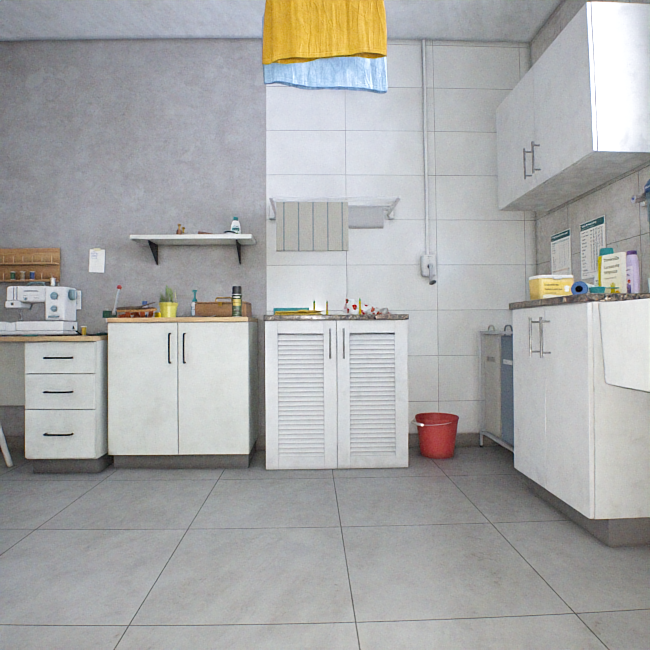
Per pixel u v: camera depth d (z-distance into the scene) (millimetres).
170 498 2118
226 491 2212
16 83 3004
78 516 1904
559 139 2171
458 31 2991
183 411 2541
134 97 3024
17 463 2663
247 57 3050
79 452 2431
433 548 1617
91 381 2442
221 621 1212
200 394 2545
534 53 3039
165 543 1665
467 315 3051
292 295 3022
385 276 3042
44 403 2432
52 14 2768
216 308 2759
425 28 2962
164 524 1831
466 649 1093
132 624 1195
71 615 1229
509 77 3097
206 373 2549
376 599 1310
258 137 3040
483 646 1102
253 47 3053
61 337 2423
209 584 1393
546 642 1110
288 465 2556
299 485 2295
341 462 2564
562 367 1782
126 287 2993
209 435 2541
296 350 2582
